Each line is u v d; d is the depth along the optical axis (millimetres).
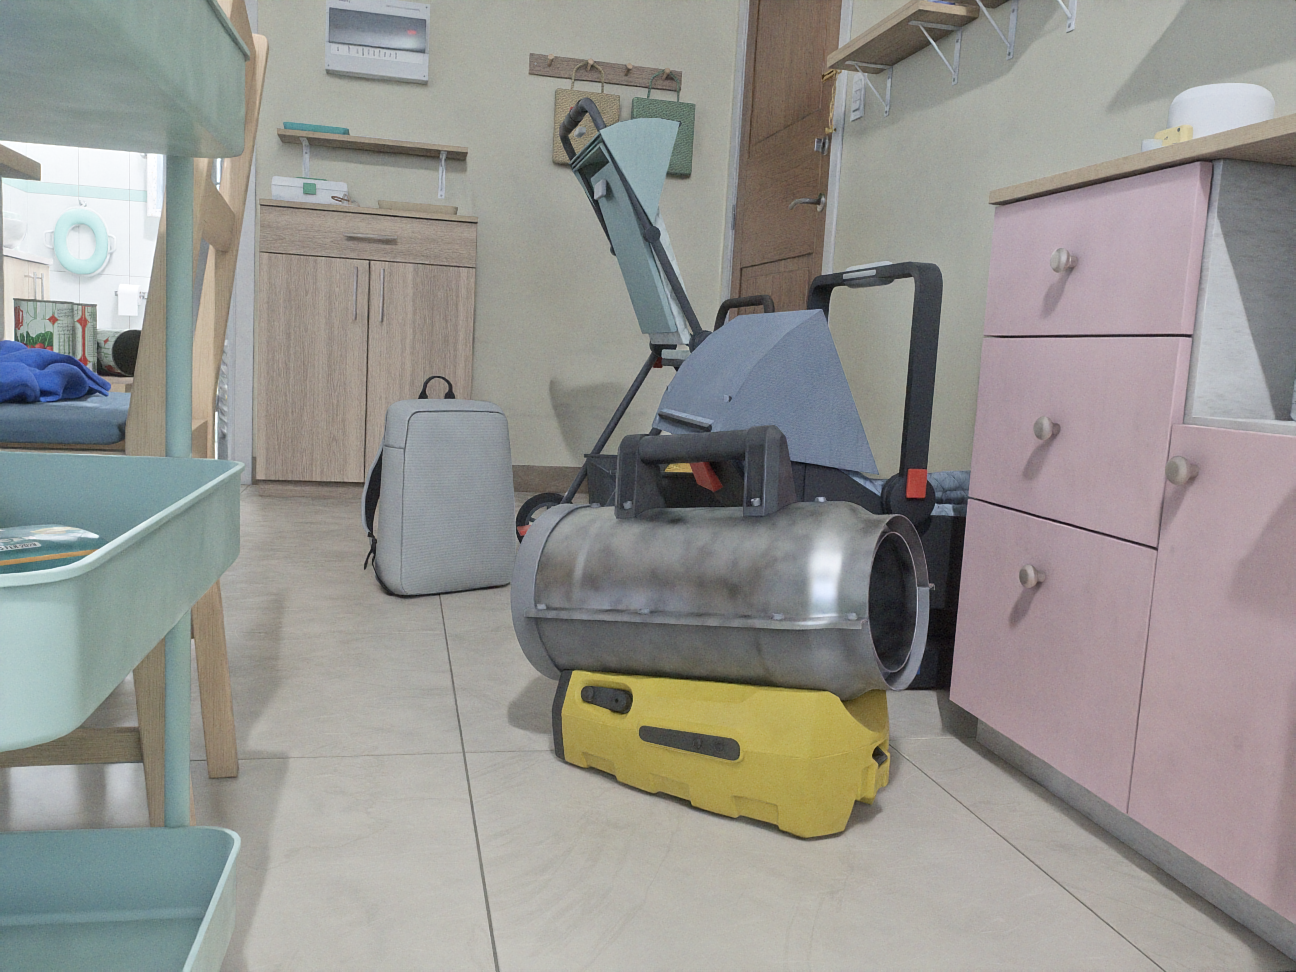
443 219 3459
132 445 850
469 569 2270
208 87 613
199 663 1247
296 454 3458
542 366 3930
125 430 849
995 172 2178
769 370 1606
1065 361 1291
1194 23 1637
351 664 1746
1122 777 1169
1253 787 992
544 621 1328
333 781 1282
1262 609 988
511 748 1420
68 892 796
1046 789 1383
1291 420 1135
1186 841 1073
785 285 3364
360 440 3498
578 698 1333
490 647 1891
